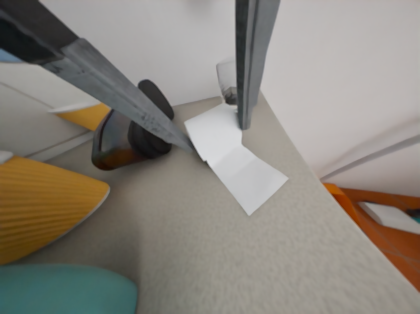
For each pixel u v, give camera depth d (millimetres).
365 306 63
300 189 95
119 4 248
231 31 240
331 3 218
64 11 278
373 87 307
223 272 74
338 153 512
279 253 74
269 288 68
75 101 315
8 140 251
